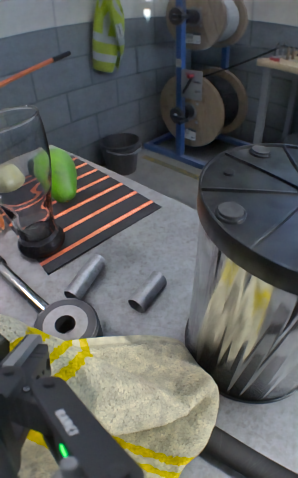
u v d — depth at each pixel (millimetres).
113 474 53
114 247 376
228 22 1681
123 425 160
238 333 167
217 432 191
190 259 356
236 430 210
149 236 389
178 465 173
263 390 203
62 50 1597
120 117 2245
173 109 2055
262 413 218
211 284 169
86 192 469
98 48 1685
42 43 1478
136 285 329
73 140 2028
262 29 1881
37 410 88
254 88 2249
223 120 2027
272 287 128
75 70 1744
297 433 201
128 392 168
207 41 1734
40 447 191
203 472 187
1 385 89
